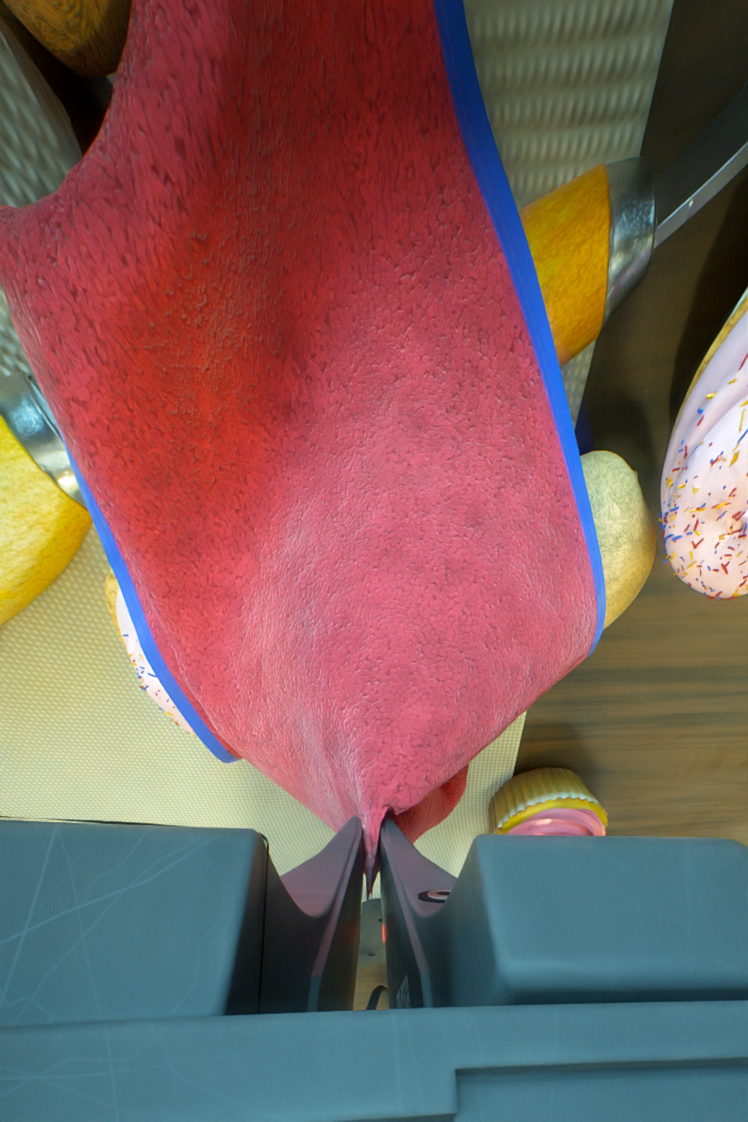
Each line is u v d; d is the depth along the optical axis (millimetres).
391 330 149
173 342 133
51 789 297
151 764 286
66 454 172
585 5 151
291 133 136
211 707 174
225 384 144
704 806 348
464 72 146
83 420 135
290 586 153
